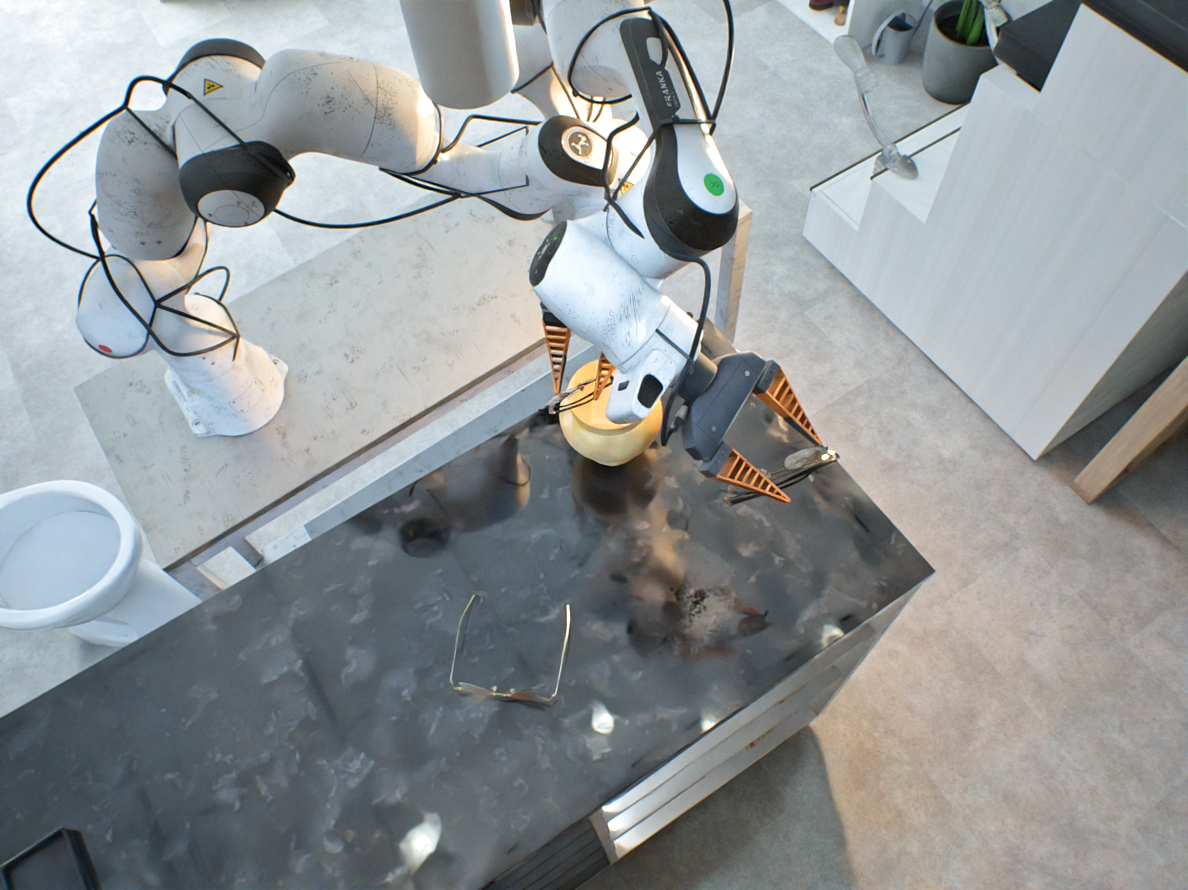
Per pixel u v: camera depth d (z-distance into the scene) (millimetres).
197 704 1191
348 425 1482
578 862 1484
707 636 1200
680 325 886
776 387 970
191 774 1147
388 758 1144
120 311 1145
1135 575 2229
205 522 1408
